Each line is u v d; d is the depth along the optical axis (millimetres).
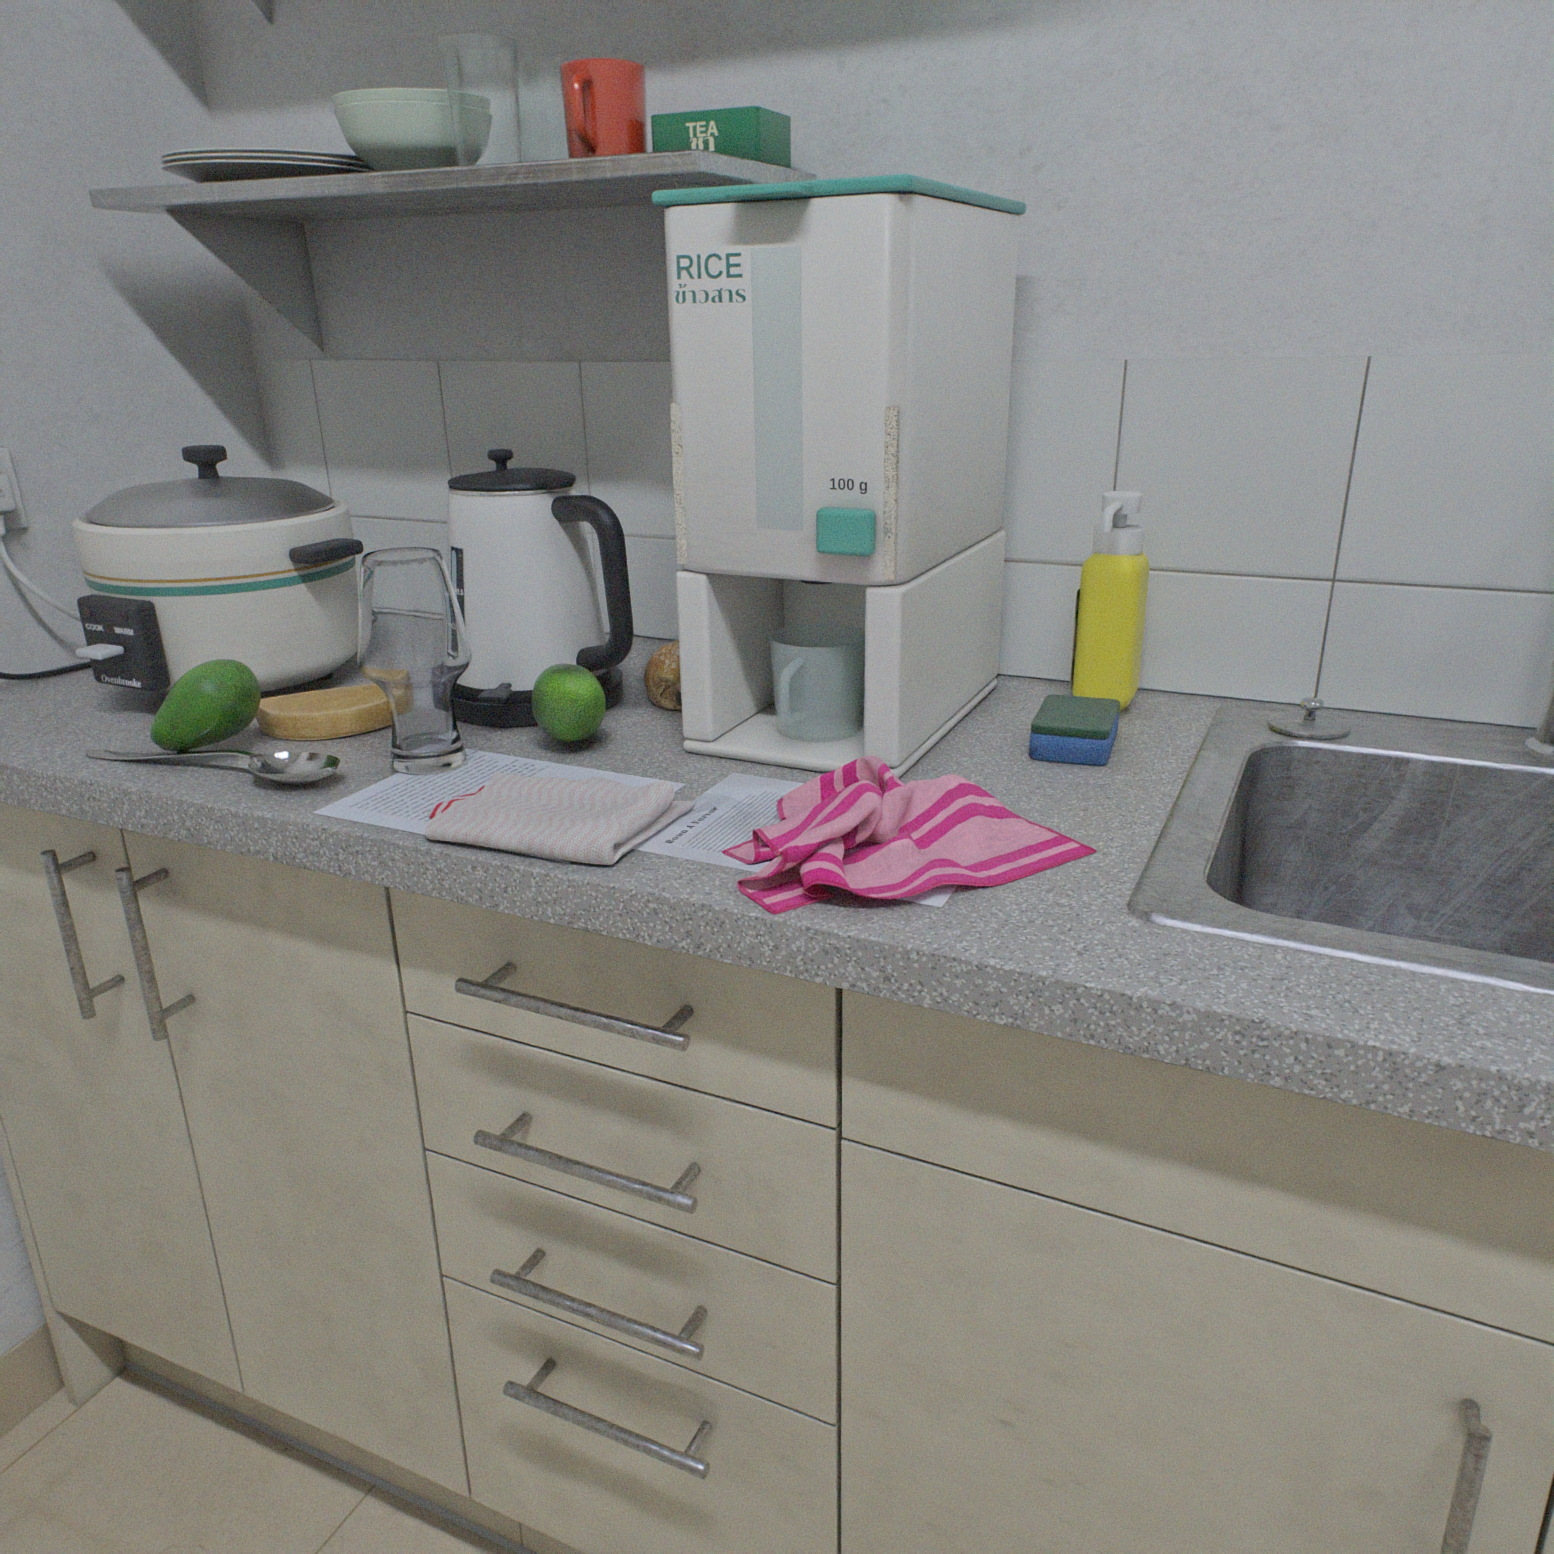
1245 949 727
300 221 1465
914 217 852
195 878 1081
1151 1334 803
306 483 1609
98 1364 1536
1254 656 1168
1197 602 1174
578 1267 1032
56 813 1067
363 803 970
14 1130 1366
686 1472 1059
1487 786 1011
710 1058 890
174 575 1141
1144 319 1117
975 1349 872
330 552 1180
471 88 1328
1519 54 950
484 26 1299
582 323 1364
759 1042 865
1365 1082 643
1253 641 1164
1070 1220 800
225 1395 1493
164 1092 1215
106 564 1151
